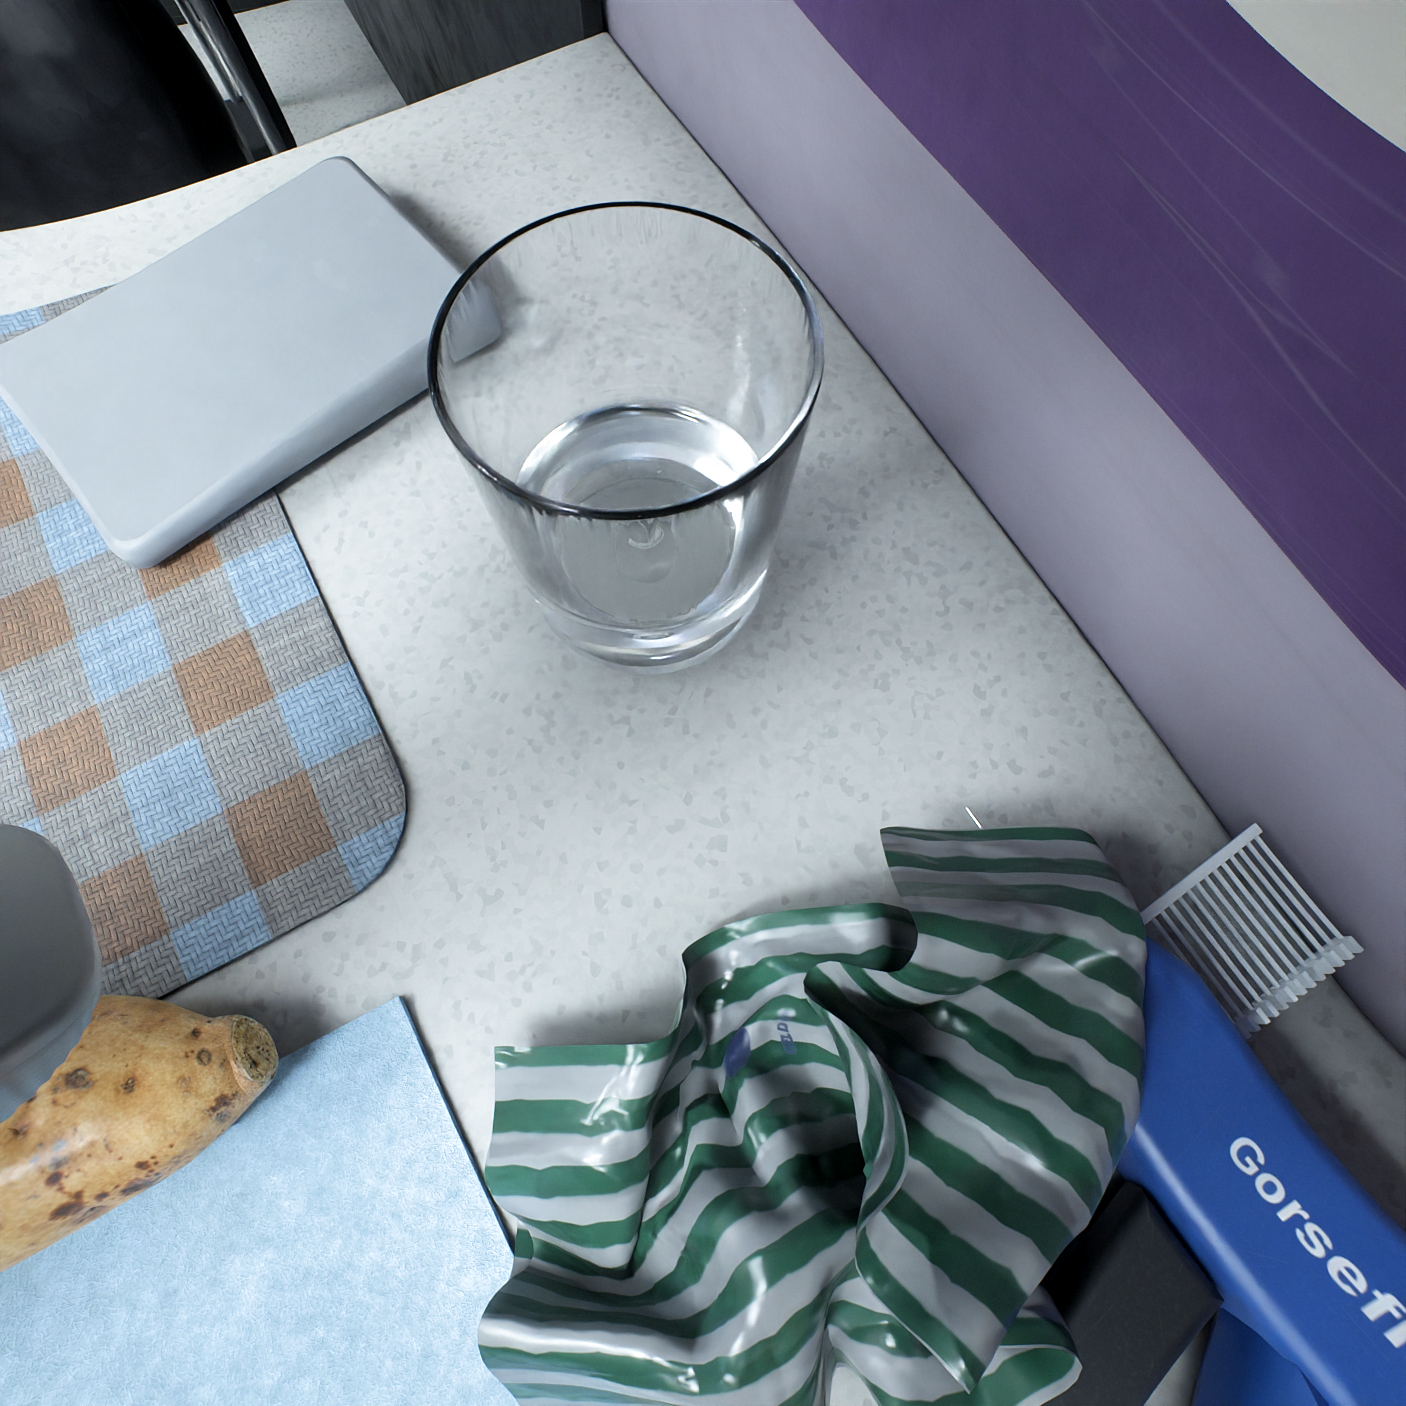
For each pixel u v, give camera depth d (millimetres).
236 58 404
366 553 282
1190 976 208
